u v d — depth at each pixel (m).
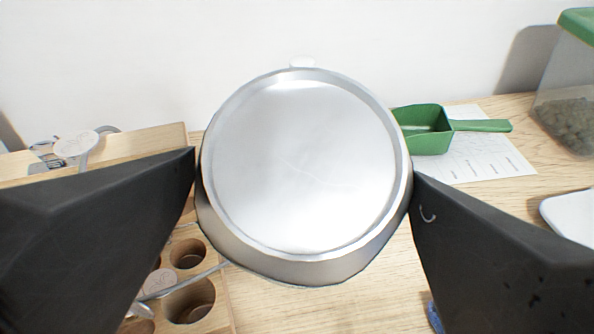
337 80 0.105
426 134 0.414
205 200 0.095
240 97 0.102
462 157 0.445
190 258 0.298
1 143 0.384
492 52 0.516
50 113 0.449
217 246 0.100
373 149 0.101
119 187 0.071
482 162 0.438
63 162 0.223
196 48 0.429
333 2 0.423
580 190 0.407
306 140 0.101
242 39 0.432
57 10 0.372
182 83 0.456
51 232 0.056
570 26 0.406
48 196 0.060
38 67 0.408
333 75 0.104
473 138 0.471
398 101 0.544
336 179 0.098
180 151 0.101
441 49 0.496
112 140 0.237
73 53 0.405
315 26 0.438
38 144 0.210
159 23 0.401
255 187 0.096
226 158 0.099
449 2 0.450
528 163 0.437
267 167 0.098
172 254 0.294
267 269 0.096
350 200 0.096
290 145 0.100
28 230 0.052
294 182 0.097
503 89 0.569
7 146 0.468
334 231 0.094
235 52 0.442
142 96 0.458
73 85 0.430
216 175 0.097
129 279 0.081
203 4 0.396
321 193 0.096
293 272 0.093
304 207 0.095
